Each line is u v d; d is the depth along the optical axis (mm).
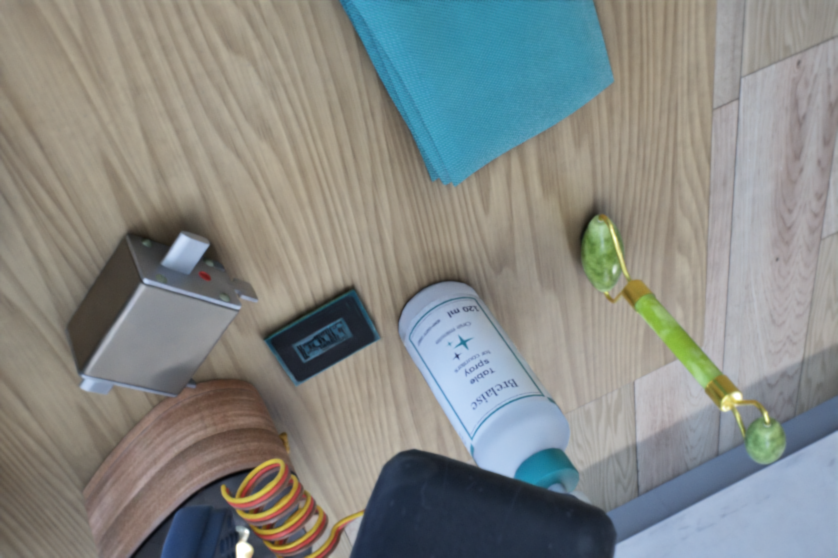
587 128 477
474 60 404
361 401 532
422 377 540
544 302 543
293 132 412
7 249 392
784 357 2213
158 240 418
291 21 381
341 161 431
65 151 377
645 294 492
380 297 491
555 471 429
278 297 464
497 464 442
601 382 611
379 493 82
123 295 397
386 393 537
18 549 496
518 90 422
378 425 550
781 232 1922
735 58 1587
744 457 2354
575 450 2101
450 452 593
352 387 523
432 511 81
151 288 394
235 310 418
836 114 1773
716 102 1631
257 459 447
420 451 84
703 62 481
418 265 488
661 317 482
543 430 440
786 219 1903
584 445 2103
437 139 427
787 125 1737
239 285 432
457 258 496
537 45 411
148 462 460
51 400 447
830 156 1839
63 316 422
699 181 533
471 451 453
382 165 441
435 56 396
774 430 427
